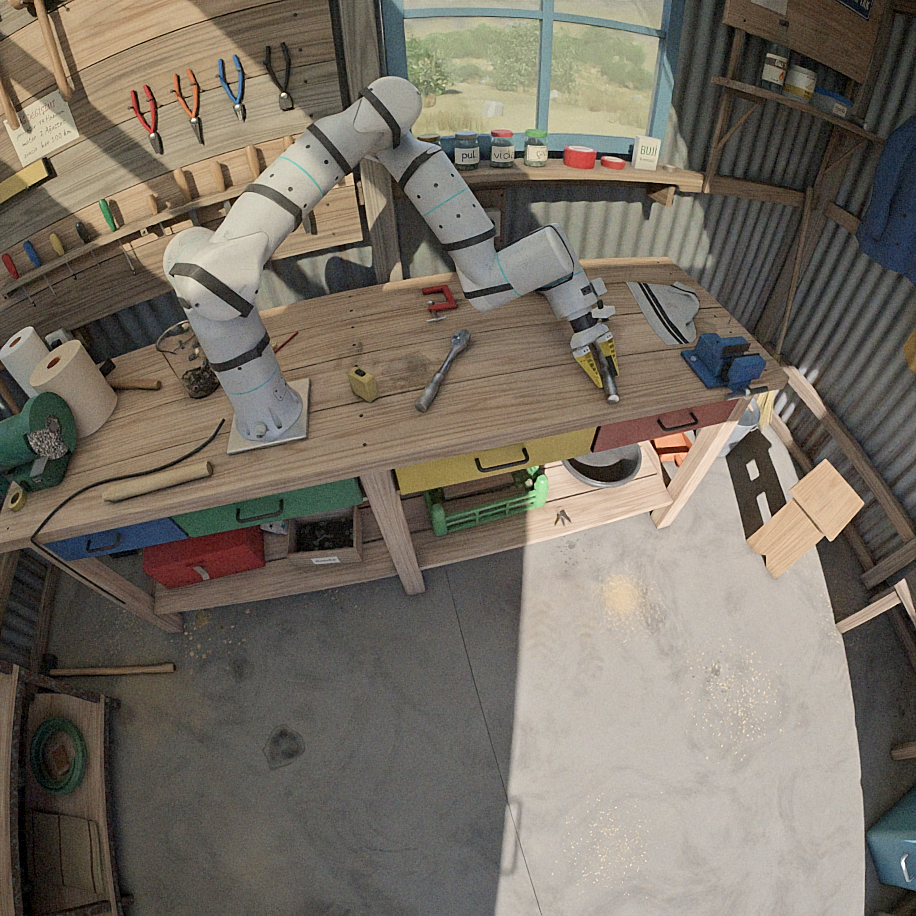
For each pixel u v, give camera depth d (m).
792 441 1.858
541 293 1.138
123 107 0.605
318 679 1.336
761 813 0.950
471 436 0.842
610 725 1.222
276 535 1.456
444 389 0.923
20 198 0.629
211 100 0.684
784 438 1.913
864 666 1.199
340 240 1.094
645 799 1.052
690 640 1.379
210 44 0.578
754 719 1.165
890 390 1.244
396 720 1.258
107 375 1.037
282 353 1.026
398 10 0.655
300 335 1.069
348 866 0.942
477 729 1.239
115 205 0.780
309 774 1.129
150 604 1.248
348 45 0.680
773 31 0.702
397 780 1.132
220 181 0.823
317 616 1.481
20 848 0.677
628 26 0.747
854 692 1.144
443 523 1.397
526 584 1.554
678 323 1.057
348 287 1.314
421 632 1.450
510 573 1.583
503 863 0.957
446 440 0.837
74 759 0.903
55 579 1.473
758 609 1.421
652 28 0.751
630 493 1.536
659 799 1.046
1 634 1.069
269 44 0.627
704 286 1.625
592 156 0.960
